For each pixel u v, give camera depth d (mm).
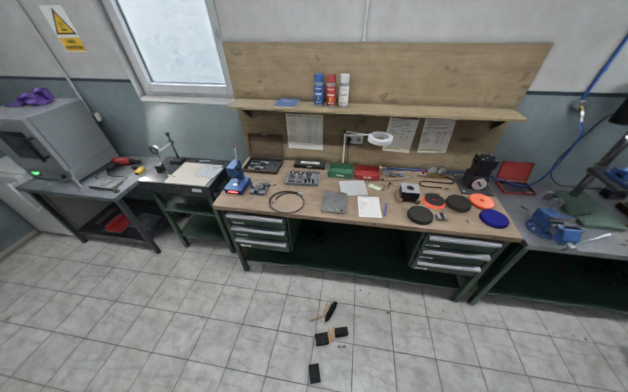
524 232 1442
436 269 1695
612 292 1822
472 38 1338
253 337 1780
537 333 1770
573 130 1564
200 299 2017
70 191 1922
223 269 2242
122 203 1942
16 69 1964
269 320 1874
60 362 1675
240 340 1766
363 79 1541
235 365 1644
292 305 1964
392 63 1454
